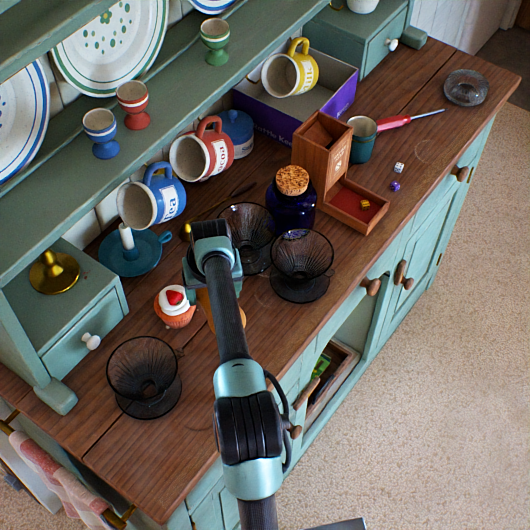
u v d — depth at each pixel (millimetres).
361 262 1367
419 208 1583
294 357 1254
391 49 1649
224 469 693
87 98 1144
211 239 867
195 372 1232
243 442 657
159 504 1104
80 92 1143
